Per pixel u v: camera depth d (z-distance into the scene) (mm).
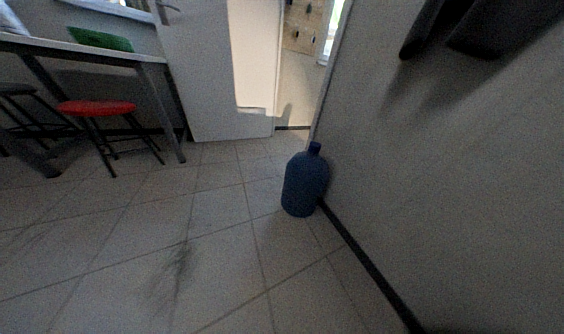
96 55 613
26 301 417
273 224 744
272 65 1276
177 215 713
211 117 1303
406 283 471
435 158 359
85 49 573
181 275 516
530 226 254
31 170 824
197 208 762
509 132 259
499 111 265
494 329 309
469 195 315
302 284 543
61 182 784
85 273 485
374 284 577
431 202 379
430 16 267
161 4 776
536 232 249
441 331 400
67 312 410
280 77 1603
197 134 1337
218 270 544
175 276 511
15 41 502
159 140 1323
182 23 888
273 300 493
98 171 889
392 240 494
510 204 269
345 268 612
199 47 988
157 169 981
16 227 572
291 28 1353
